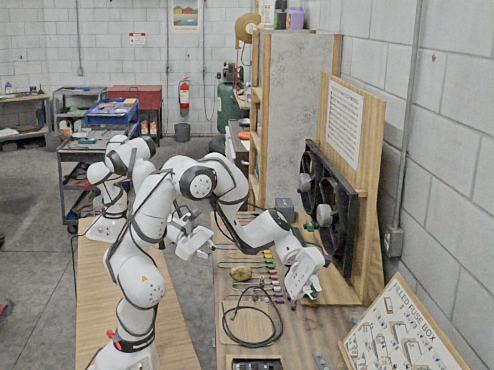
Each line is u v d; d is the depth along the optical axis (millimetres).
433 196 1326
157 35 6354
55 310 2765
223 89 6028
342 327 1468
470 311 1131
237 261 1870
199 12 6274
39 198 4464
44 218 4025
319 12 2635
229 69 5983
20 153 5906
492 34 1053
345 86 1769
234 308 1553
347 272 1578
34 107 6494
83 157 3551
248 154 2995
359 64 1962
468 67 1151
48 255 3404
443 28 1272
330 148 1975
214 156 1270
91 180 1912
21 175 5100
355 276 1642
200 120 6632
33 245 3551
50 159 5666
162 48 6396
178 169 1201
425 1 1377
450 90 1236
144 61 6441
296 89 2251
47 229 3819
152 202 1159
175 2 6244
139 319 1177
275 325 1481
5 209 4207
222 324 1471
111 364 1181
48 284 3035
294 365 1308
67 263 3296
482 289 1085
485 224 1077
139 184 1626
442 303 1267
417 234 1423
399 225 1556
